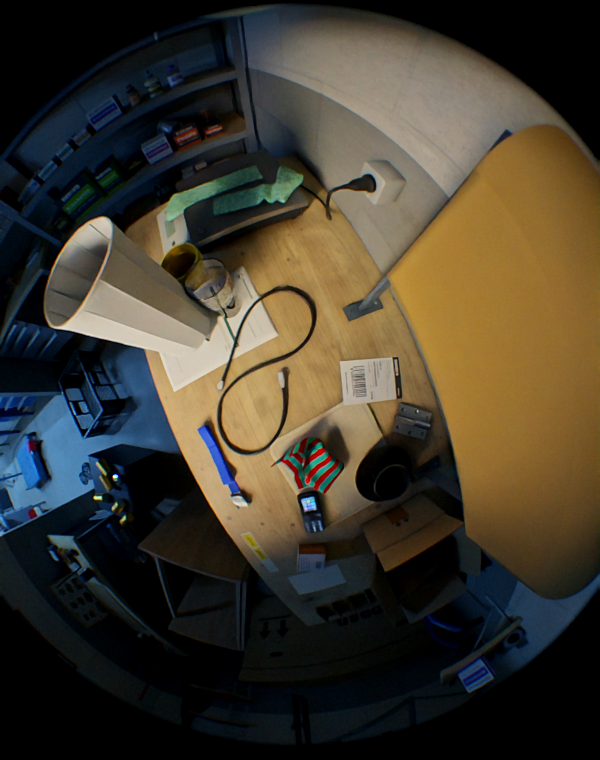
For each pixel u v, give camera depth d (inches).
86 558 21.89
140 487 42.66
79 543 22.83
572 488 2.00
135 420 54.03
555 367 2.69
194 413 19.21
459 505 19.00
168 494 53.33
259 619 40.93
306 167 20.52
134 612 21.69
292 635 32.62
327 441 19.07
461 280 4.96
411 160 8.35
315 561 17.18
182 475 53.63
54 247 28.53
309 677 16.27
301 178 16.65
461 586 11.28
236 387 19.32
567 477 2.28
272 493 19.00
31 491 51.19
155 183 35.17
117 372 54.47
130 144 19.92
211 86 14.82
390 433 19.27
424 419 19.15
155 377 19.29
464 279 4.83
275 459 18.98
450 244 4.65
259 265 19.74
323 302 19.65
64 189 14.36
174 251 16.39
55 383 49.83
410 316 8.52
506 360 4.37
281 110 14.64
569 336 2.10
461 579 13.05
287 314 19.58
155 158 21.73
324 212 20.04
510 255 2.95
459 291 5.25
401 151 8.40
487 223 3.08
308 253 19.82
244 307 19.57
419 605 11.93
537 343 3.12
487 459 6.13
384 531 16.27
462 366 6.46
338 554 18.76
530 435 3.86
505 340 4.20
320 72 5.94
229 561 25.19
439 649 15.62
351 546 18.81
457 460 8.38
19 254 18.67
